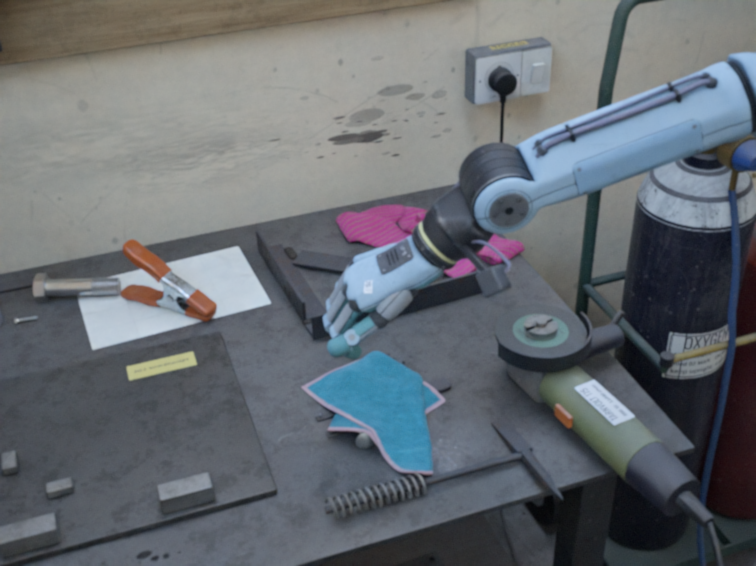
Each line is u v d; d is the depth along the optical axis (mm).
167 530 1062
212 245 1557
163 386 1251
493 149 974
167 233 1658
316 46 1568
